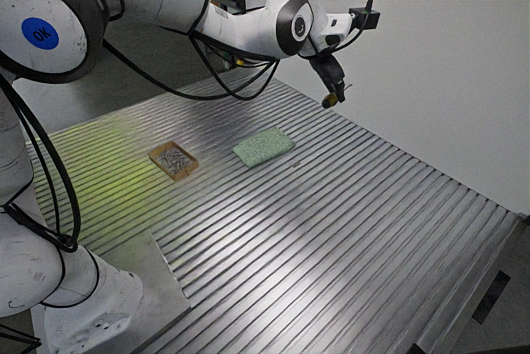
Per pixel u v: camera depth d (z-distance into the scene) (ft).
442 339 1.863
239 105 4.056
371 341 1.857
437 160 2.962
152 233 2.497
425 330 1.935
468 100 2.410
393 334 1.886
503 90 2.169
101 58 11.284
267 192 2.819
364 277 2.173
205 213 2.638
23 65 0.692
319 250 2.350
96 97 9.012
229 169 3.068
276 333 1.898
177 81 9.754
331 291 2.098
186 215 2.623
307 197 2.768
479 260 2.264
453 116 2.585
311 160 3.168
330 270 2.257
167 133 3.560
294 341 1.896
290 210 2.665
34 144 0.875
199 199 2.763
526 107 2.108
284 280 2.202
